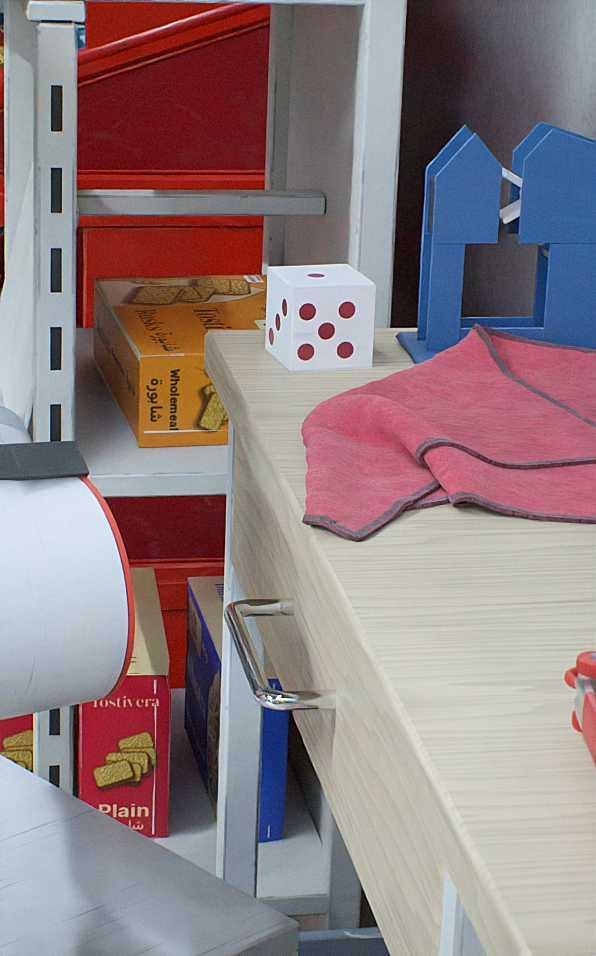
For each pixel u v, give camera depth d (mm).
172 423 1538
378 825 1038
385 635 990
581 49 2125
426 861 946
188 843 1677
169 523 2144
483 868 799
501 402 1305
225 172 2045
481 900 794
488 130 2455
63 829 1237
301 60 1714
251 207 1620
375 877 1047
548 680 951
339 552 1083
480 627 1002
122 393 1596
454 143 1383
